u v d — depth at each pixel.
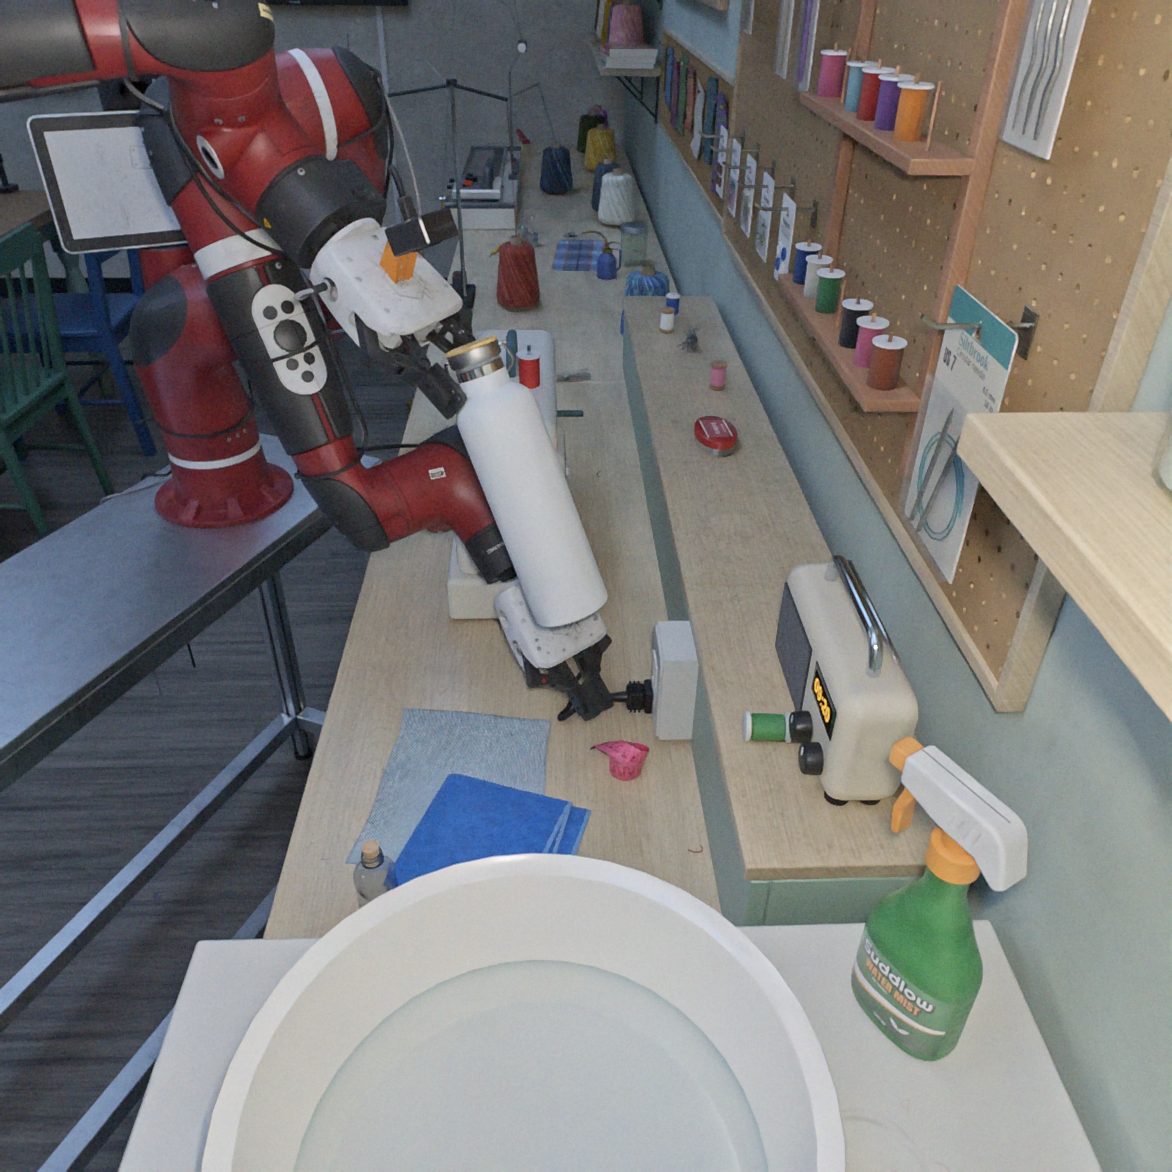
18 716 1.092
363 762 1.085
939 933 0.605
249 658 2.443
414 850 0.967
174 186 0.898
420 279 0.837
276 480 1.543
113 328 3.150
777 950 0.730
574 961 0.658
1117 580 0.327
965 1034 0.676
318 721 2.049
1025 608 0.691
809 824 0.811
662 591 1.375
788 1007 0.553
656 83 3.077
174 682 2.362
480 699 1.177
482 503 1.049
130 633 1.223
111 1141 1.466
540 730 1.131
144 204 1.246
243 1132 0.501
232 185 0.810
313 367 0.958
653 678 1.098
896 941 0.632
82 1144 1.331
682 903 0.612
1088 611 0.342
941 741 0.898
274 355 0.942
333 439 0.982
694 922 0.602
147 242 1.270
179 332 1.246
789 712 0.928
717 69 1.935
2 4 0.629
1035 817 0.724
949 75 0.824
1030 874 0.733
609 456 1.730
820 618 0.846
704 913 0.605
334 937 0.587
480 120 4.425
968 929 0.608
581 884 0.631
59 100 4.311
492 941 0.648
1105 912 0.633
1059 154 0.649
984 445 0.423
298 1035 0.559
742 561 1.151
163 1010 1.645
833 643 0.816
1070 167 0.635
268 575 1.423
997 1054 0.664
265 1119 0.524
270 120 0.787
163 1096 0.633
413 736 1.120
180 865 1.900
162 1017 1.634
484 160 3.606
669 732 1.099
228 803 2.036
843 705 0.762
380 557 1.441
